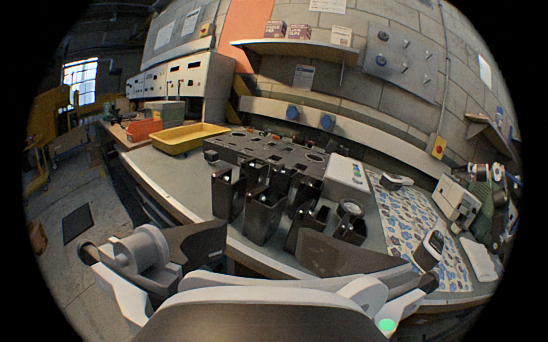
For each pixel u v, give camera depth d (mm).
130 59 7836
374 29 427
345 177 370
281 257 211
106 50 4692
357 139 692
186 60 688
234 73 883
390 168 699
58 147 837
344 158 525
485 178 132
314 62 668
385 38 401
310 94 751
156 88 893
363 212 267
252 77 838
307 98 766
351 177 379
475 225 246
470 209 268
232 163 452
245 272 430
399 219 333
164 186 297
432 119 485
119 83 7582
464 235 257
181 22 827
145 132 515
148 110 739
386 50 458
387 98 581
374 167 731
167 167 369
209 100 790
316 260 92
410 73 448
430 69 368
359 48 532
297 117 775
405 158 603
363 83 609
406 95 521
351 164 480
